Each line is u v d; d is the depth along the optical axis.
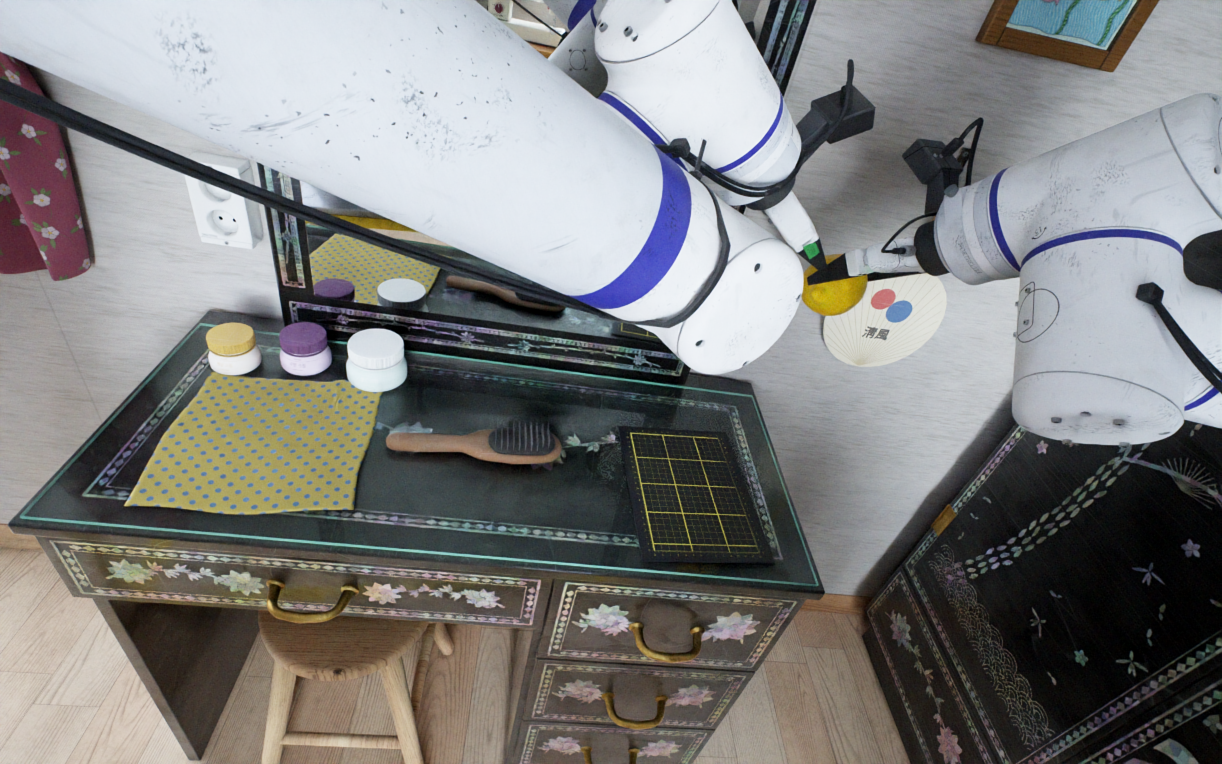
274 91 0.191
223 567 0.691
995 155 0.857
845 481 1.278
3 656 1.140
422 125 0.218
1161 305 0.407
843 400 1.136
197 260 0.918
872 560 1.458
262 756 1.006
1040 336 0.450
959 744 1.126
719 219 0.347
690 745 1.044
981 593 1.120
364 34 0.194
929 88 0.799
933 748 1.188
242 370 0.843
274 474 0.726
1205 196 0.409
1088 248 0.441
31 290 0.941
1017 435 1.085
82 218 0.872
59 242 0.836
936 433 1.197
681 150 0.452
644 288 0.332
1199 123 0.407
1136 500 0.866
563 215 0.273
